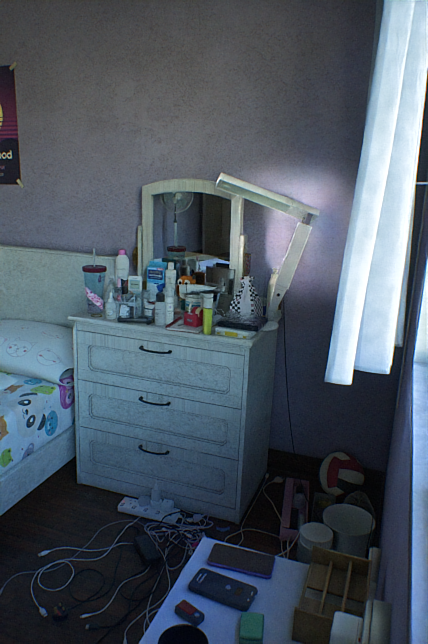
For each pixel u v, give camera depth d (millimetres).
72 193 2782
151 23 2448
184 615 1074
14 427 2145
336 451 2611
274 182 2423
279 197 2173
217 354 2132
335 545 1901
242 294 2322
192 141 2508
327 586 1122
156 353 2183
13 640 1658
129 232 2722
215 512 2301
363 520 1999
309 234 2422
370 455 2557
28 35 2667
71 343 2595
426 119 2162
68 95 2667
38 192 2850
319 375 2554
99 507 2350
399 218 1075
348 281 1044
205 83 2427
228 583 1160
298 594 1159
